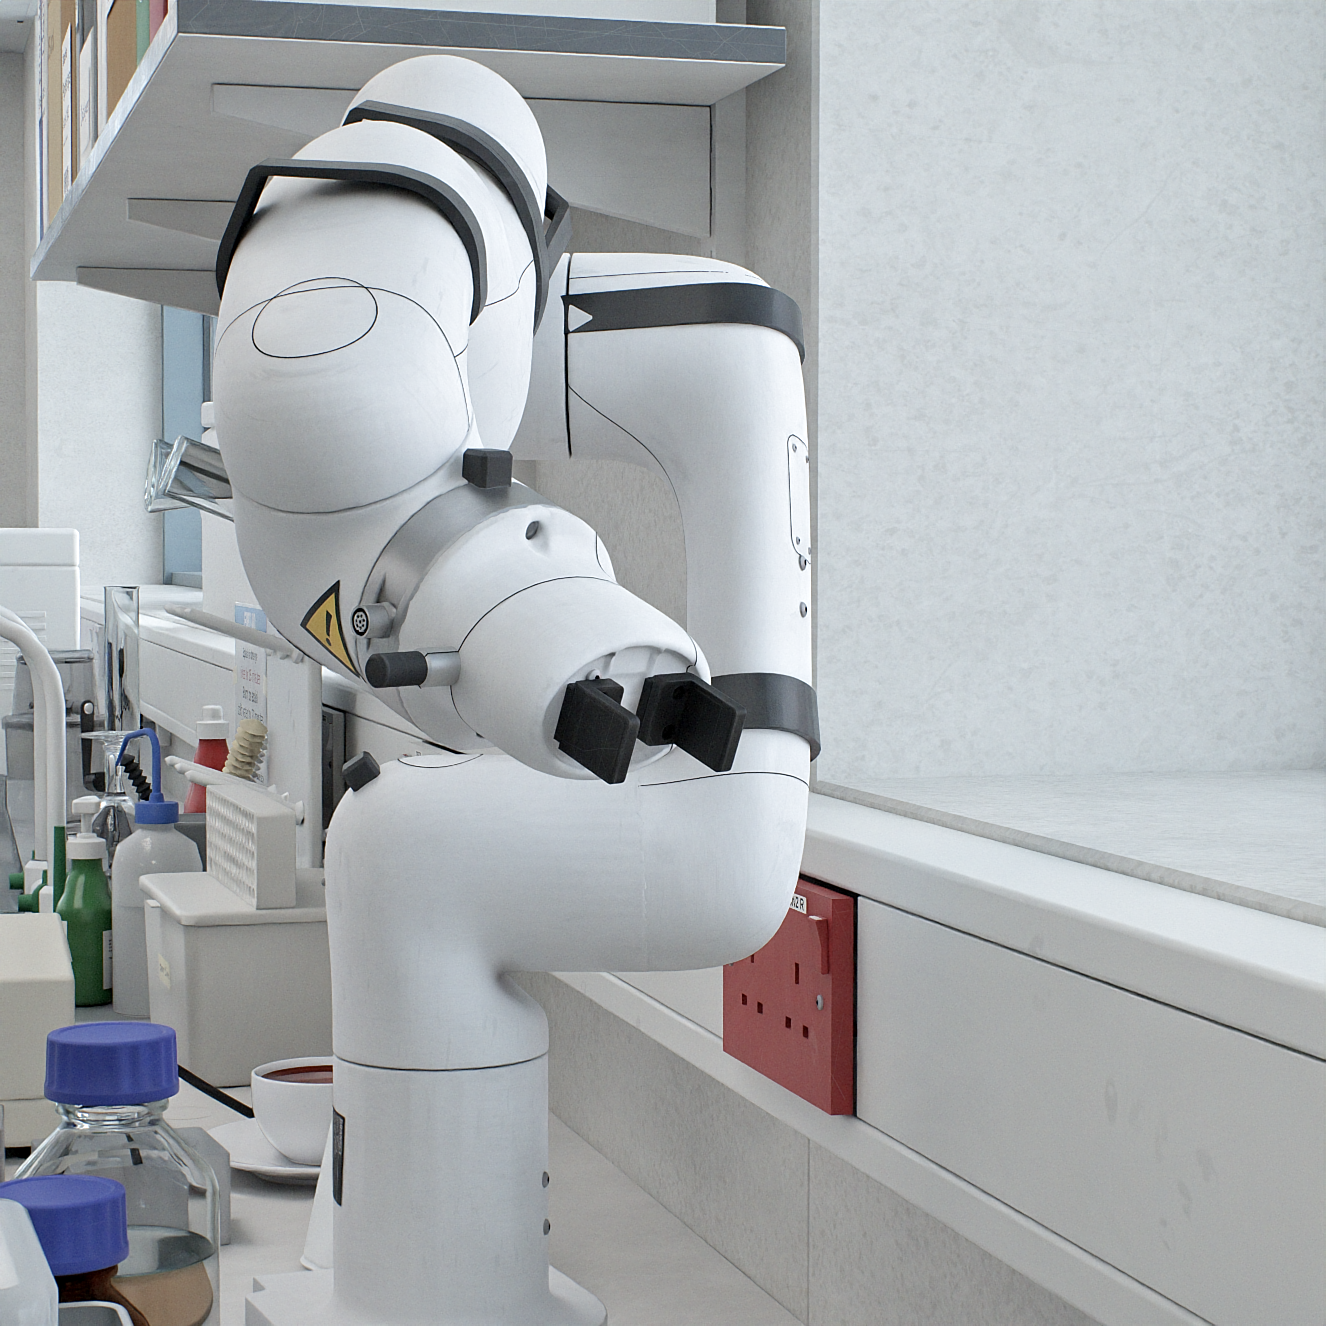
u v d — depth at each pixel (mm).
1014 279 1354
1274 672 1400
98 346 7605
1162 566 1381
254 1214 1571
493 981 1016
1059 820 1140
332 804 2299
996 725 1361
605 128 1413
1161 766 1386
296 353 791
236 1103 1771
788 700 1011
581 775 780
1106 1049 879
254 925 1930
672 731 791
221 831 2071
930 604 1349
